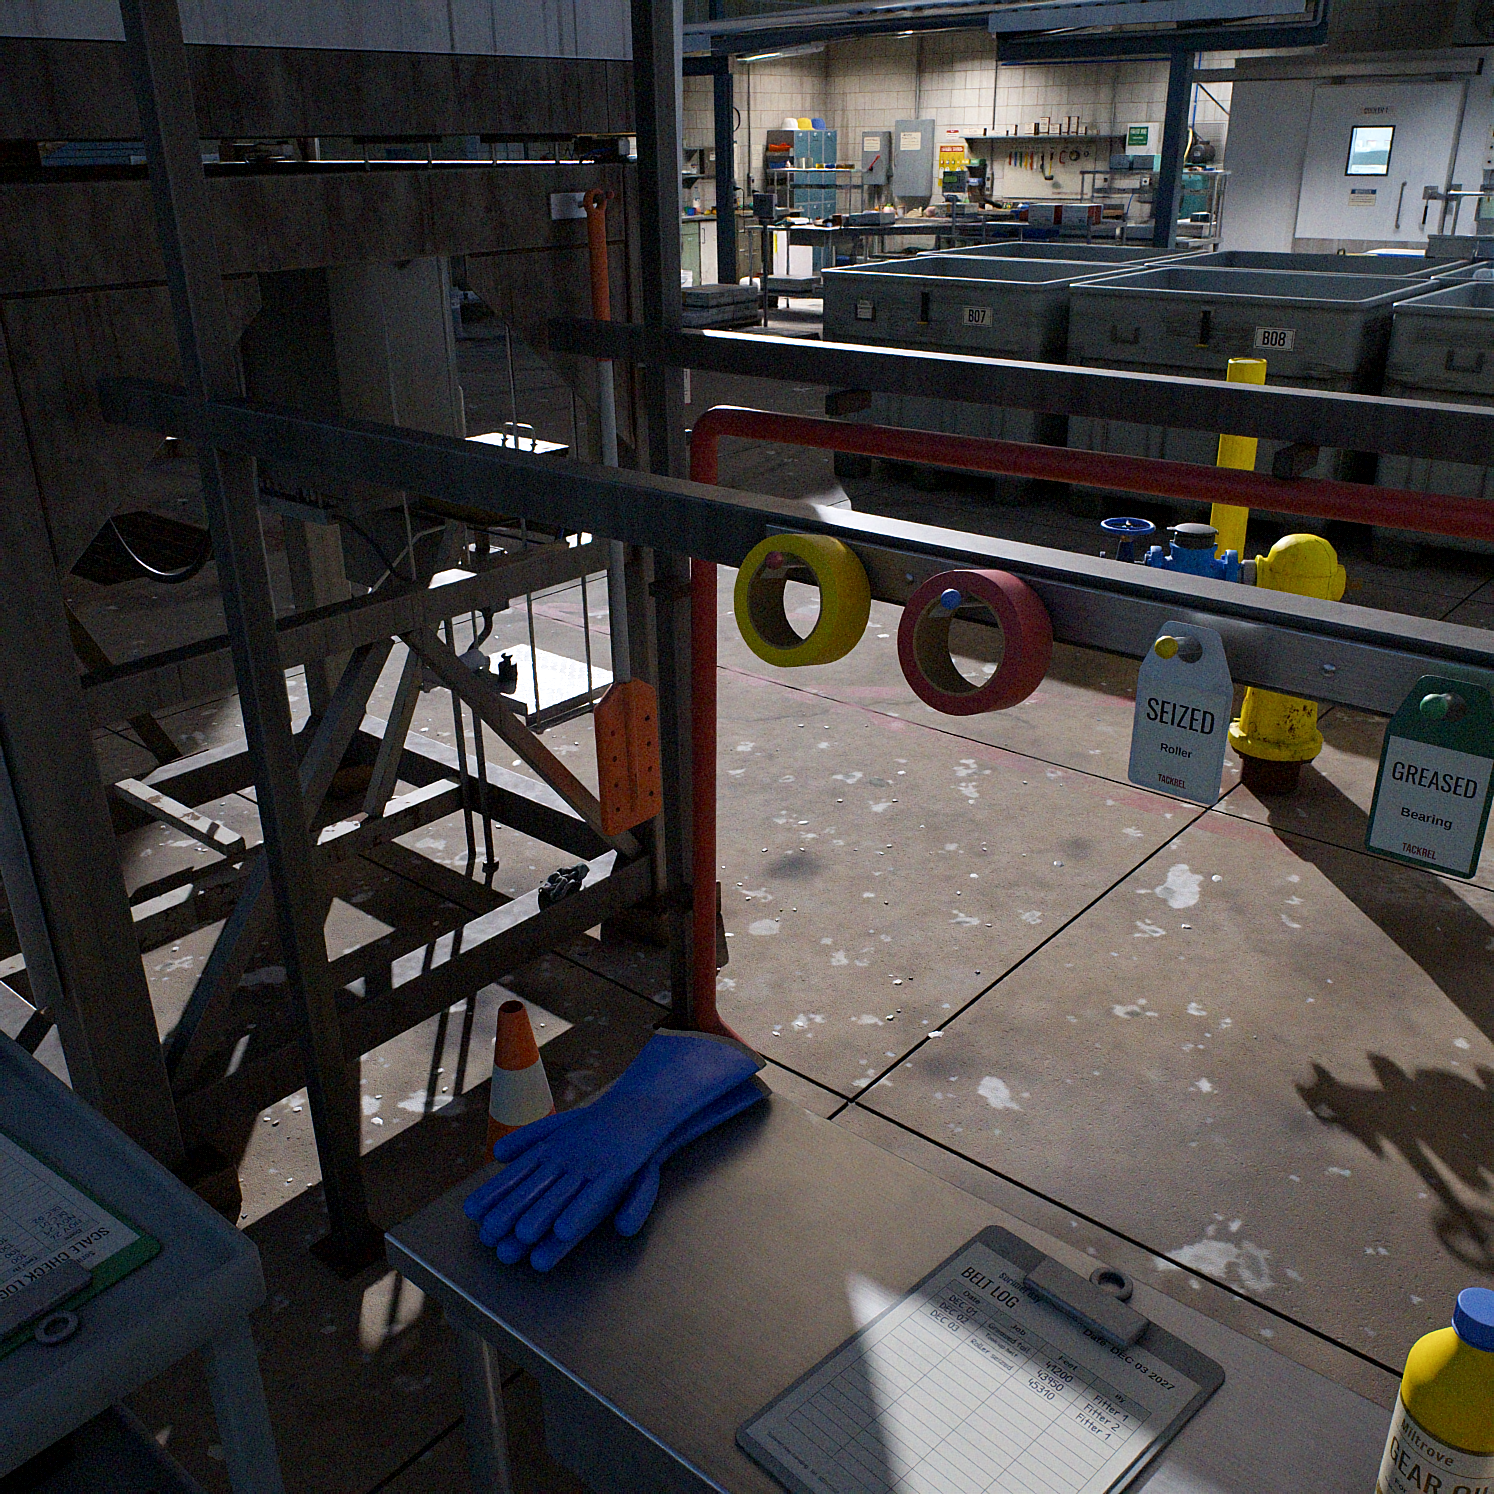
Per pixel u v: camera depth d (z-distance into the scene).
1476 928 3.358
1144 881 3.588
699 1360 1.108
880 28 14.881
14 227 1.893
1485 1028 2.987
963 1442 1.029
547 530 3.205
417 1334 2.261
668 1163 1.321
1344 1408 1.059
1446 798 0.894
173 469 8.252
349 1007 2.728
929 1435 1.035
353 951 3.330
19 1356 1.223
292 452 1.718
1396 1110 2.742
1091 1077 2.850
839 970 3.226
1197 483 1.812
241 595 1.922
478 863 3.725
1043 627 1.064
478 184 2.440
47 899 2.182
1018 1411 1.054
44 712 2.089
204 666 2.298
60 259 1.948
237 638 1.961
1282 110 13.050
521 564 2.766
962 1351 1.106
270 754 2.022
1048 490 7.483
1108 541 6.544
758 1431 1.041
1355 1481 1.002
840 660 5.119
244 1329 1.332
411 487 1.581
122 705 2.206
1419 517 1.648
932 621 1.107
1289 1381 1.082
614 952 3.310
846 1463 1.015
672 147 2.314
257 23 2.118
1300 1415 1.054
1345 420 1.724
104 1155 1.463
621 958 3.286
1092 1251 2.409
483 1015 3.080
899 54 17.713
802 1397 1.068
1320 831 3.829
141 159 12.035
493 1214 1.184
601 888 3.187
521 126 2.531
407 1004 2.822
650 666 3.098
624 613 2.892
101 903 2.239
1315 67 12.655
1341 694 0.951
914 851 3.754
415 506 3.513
